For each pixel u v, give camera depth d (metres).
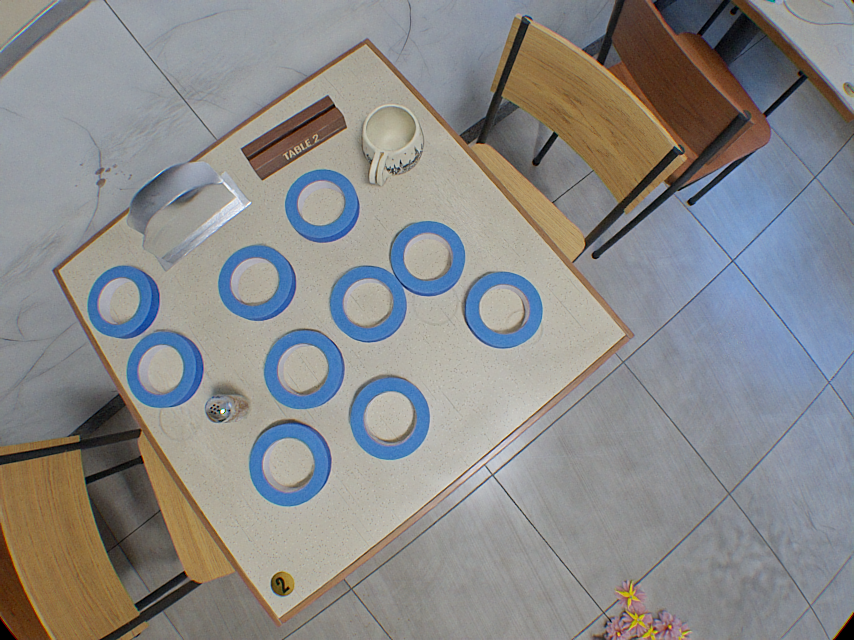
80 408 1.237
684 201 1.545
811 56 0.812
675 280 1.493
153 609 0.781
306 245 0.739
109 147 0.646
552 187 1.556
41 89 0.496
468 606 1.313
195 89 0.672
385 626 1.303
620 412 1.416
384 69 0.799
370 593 1.321
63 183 0.634
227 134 0.779
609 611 1.303
